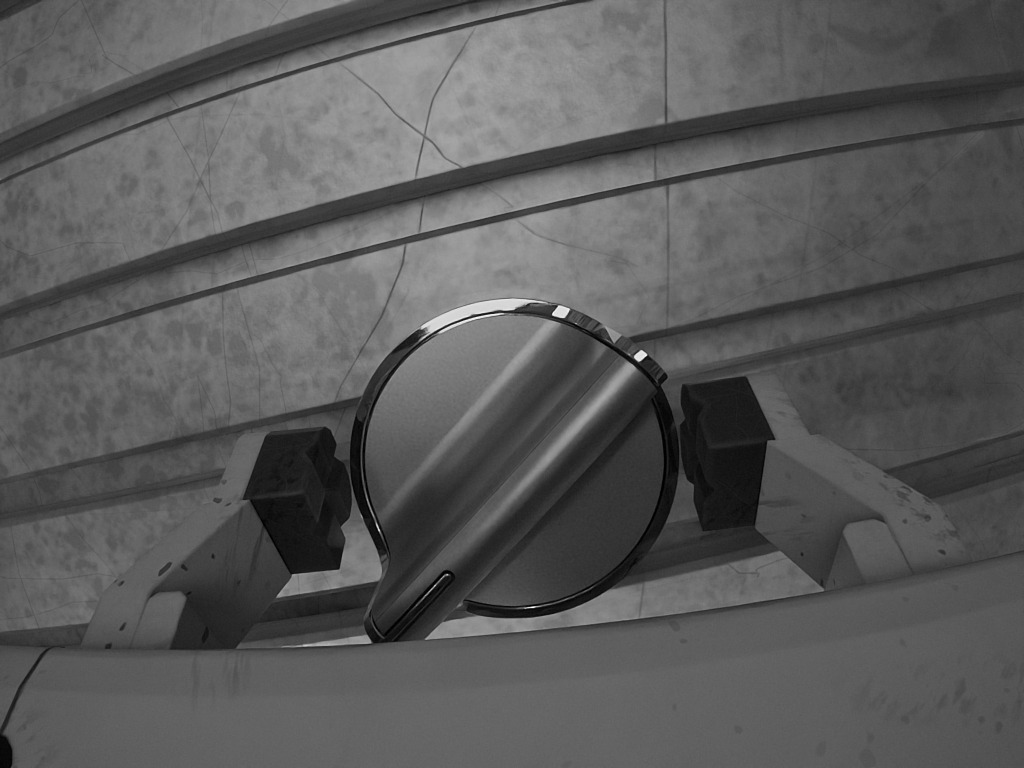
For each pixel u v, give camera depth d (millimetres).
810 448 88
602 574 117
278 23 118
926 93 120
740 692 55
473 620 132
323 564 104
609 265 122
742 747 51
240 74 131
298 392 127
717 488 97
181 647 76
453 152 120
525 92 118
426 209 133
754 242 121
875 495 79
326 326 125
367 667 62
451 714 57
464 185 131
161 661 64
